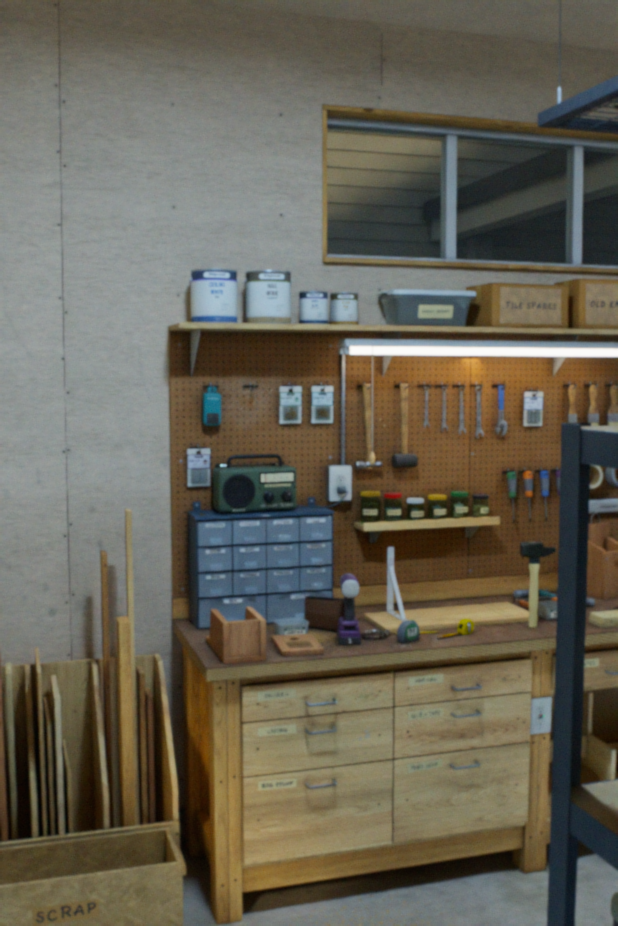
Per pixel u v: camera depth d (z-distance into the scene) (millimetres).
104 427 3606
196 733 3667
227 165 3653
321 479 3837
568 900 1156
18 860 3154
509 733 3478
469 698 3428
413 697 3354
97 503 3623
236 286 3539
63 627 3626
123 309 3589
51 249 3496
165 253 3615
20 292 3478
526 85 3979
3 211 3436
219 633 3190
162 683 3546
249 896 3427
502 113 3958
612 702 4364
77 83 3470
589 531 4141
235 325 3462
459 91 3896
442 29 3849
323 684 3253
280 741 3226
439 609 3797
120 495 3645
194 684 3648
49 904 2949
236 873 3243
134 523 3670
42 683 3560
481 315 3837
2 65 3391
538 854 3583
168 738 3437
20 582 3567
